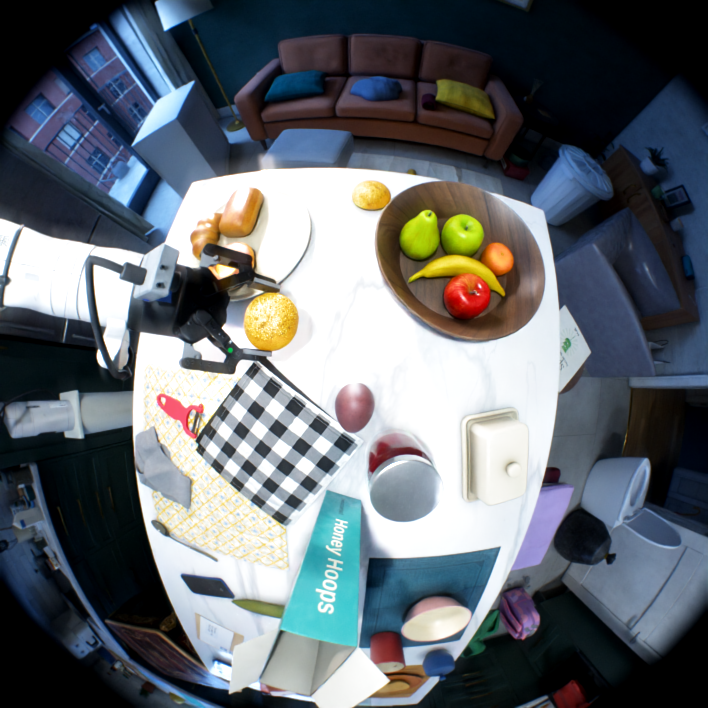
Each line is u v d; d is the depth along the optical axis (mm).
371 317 390
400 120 1106
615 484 926
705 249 469
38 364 460
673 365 849
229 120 1523
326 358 384
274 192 403
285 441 363
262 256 389
